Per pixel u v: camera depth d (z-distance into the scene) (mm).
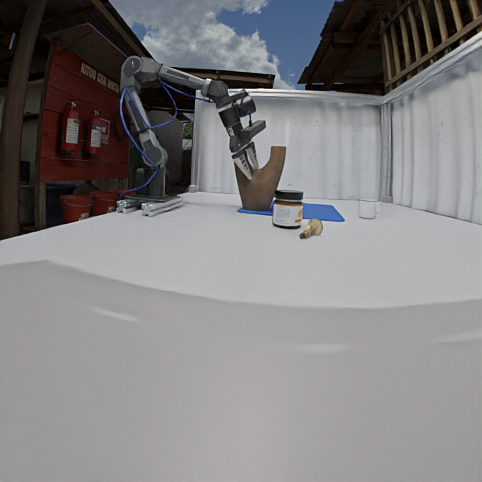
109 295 192
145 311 175
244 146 716
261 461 61
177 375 111
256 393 100
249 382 109
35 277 195
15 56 1155
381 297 198
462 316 139
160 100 6601
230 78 3968
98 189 2687
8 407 61
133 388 97
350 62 1960
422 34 1673
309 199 1127
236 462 60
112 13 2158
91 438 62
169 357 126
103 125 2319
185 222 522
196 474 54
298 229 499
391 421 70
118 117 2473
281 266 291
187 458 61
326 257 323
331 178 1182
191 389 102
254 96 1198
